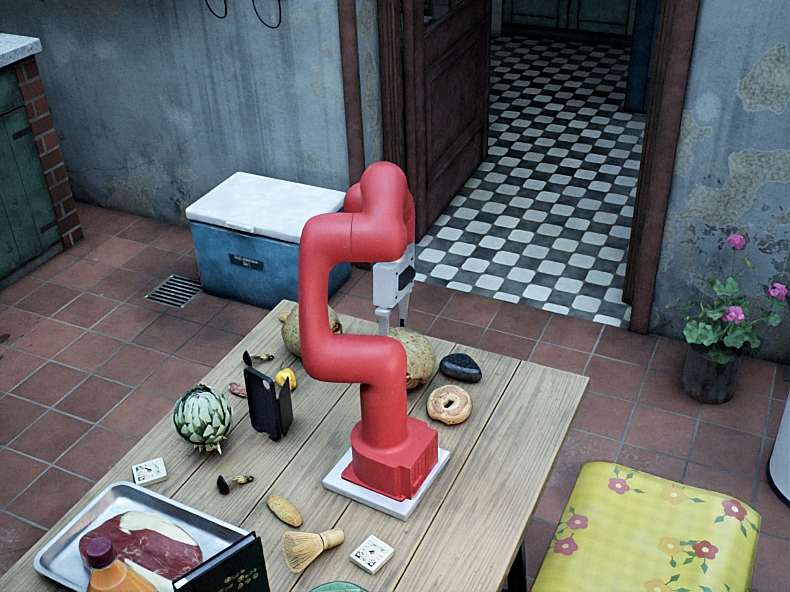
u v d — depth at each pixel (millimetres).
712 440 2658
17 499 2537
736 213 2751
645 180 2992
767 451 2612
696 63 2566
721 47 2513
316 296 1372
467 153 4097
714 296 2936
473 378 1745
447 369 1757
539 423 1652
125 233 3867
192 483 1547
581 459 2606
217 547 1421
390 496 1478
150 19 3376
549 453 1584
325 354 1379
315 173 3415
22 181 3450
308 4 3035
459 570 1372
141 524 1421
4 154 3342
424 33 3327
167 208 3892
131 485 1507
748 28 2455
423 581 1356
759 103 2547
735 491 2481
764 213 2712
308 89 3222
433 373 1789
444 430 1644
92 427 2791
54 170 3590
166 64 3459
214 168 3639
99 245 3783
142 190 3902
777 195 2665
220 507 1498
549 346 3080
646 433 2692
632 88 4793
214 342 3159
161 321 3281
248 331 3210
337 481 1518
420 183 3576
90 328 3256
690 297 2977
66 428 2791
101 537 1008
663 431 2698
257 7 3133
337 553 1407
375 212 1353
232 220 3160
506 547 1407
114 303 3394
